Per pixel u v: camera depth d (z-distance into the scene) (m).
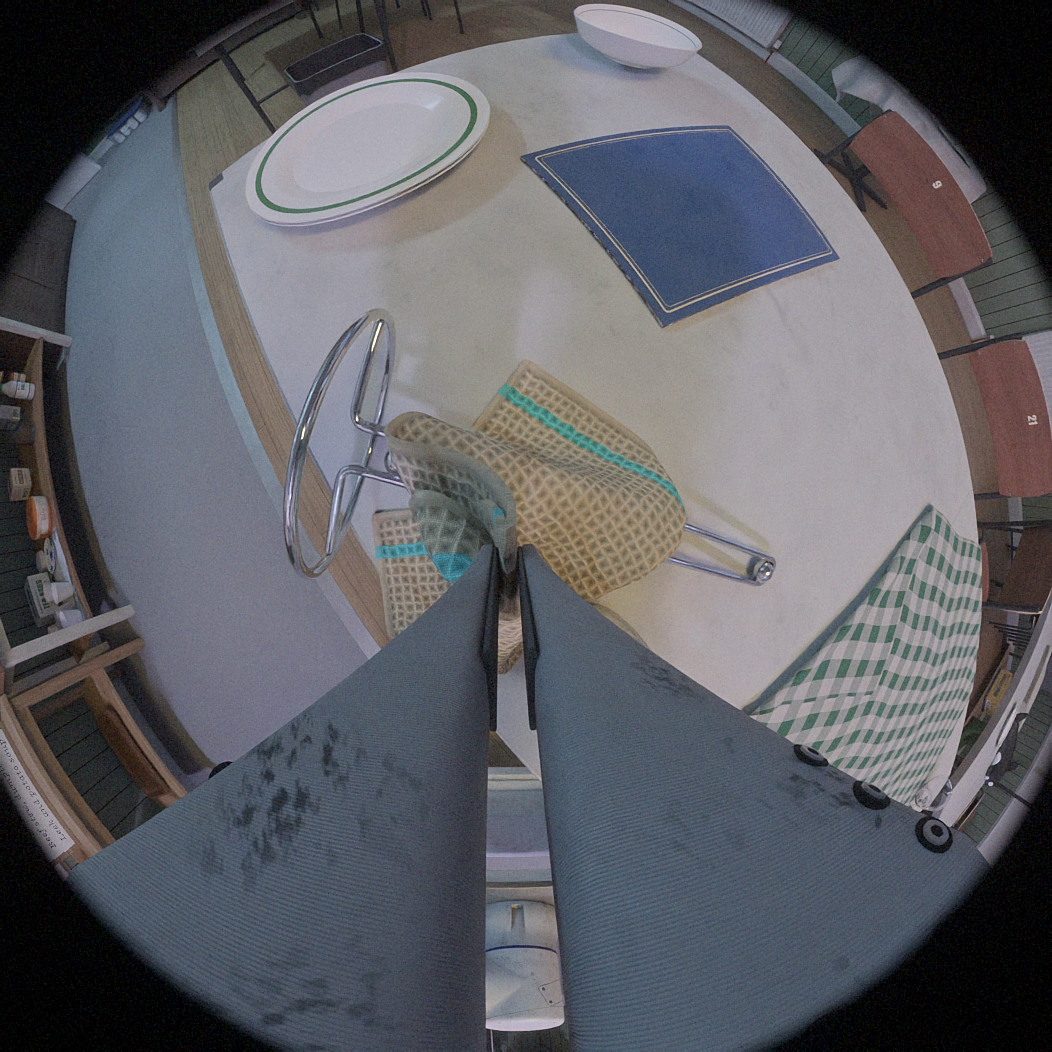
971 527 0.294
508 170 0.235
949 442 0.278
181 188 0.775
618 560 0.221
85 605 0.741
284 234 0.232
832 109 0.740
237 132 0.756
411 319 0.249
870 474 0.275
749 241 0.243
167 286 0.856
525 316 0.252
